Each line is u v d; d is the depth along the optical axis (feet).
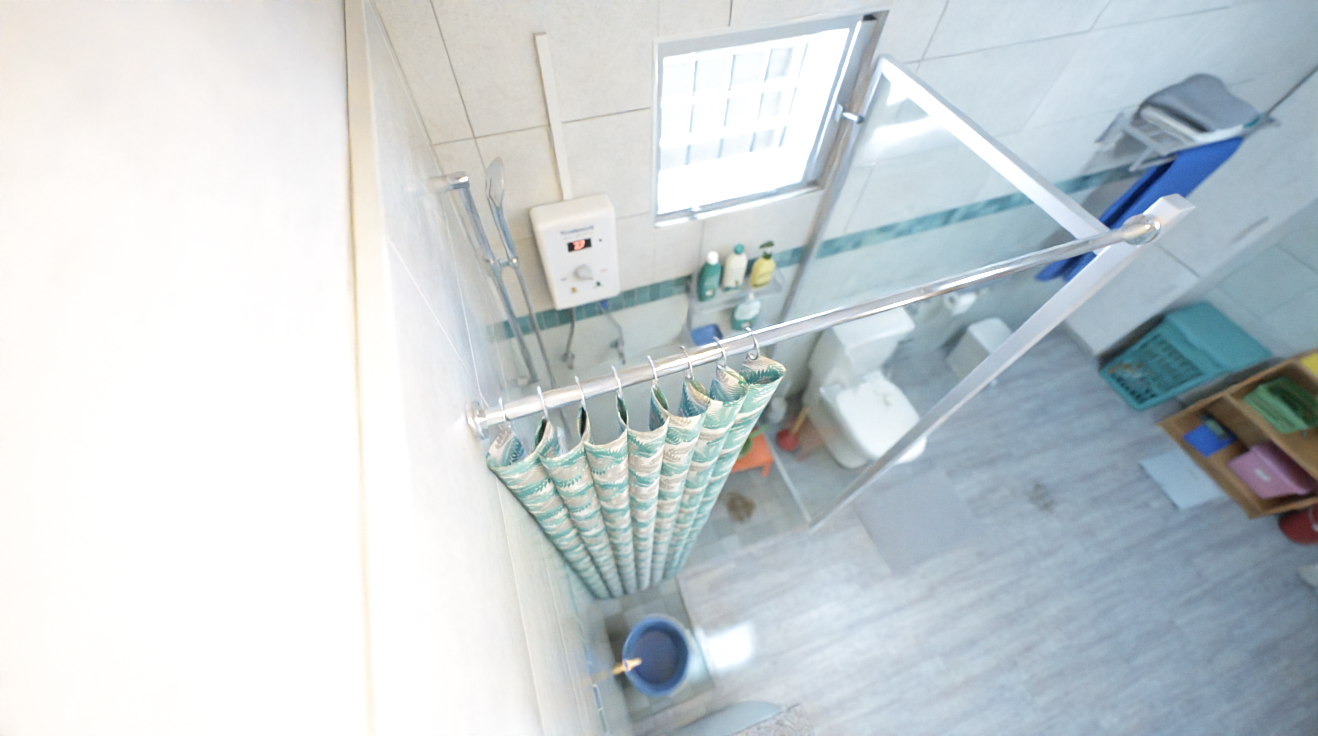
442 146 3.433
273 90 1.175
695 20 3.326
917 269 7.257
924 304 8.346
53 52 0.575
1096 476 8.897
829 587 7.772
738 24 3.446
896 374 10.020
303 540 0.773
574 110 3.546
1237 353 8.198
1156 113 5.725
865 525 8.278
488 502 1.810
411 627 0.877
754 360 2.326
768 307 6.688
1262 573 8.031
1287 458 8.252
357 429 1.084
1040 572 7.965
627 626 7.264
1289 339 8.133
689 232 4.975
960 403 4.304
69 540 0.437
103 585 0.454
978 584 7.844
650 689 6.297
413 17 2.790
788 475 8.780
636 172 4.167
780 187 5.038
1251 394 8.177
